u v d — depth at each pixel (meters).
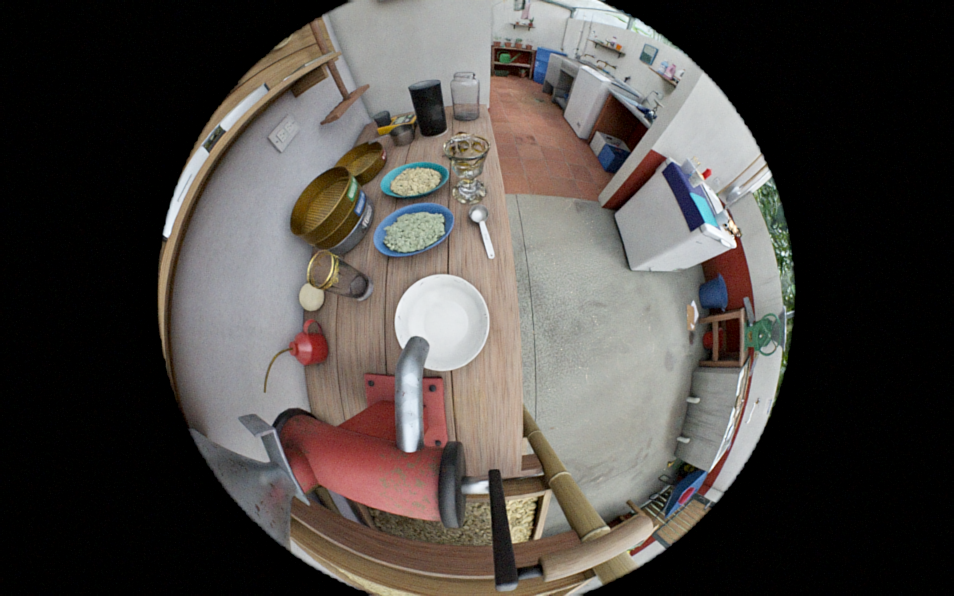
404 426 0.155
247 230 0.186
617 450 0.973
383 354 0.367
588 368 1.149
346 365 0.361
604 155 1.429
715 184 0.523
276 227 0.277
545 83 1.774
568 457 1.002
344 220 0.330
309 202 0.348
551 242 1.337
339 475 0.097
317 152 0.353
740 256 0.587
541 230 1.358
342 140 0.453
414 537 0.258
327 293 0.397
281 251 0.306
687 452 0.633
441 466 0.122
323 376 0.354
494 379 0.356
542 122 1.700
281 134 0.179
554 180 1.468
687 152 0.472
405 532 0.261
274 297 0.288
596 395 1.104
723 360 0.698
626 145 1.397
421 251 0.373
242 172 0.119
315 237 0.305
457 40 0.255
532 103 1.839
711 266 1.120
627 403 1.069
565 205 1.408
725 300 0.873
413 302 0.361
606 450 0.986
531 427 0.583
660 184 0.731
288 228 0.321
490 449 0.323
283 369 0.285
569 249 1.325
